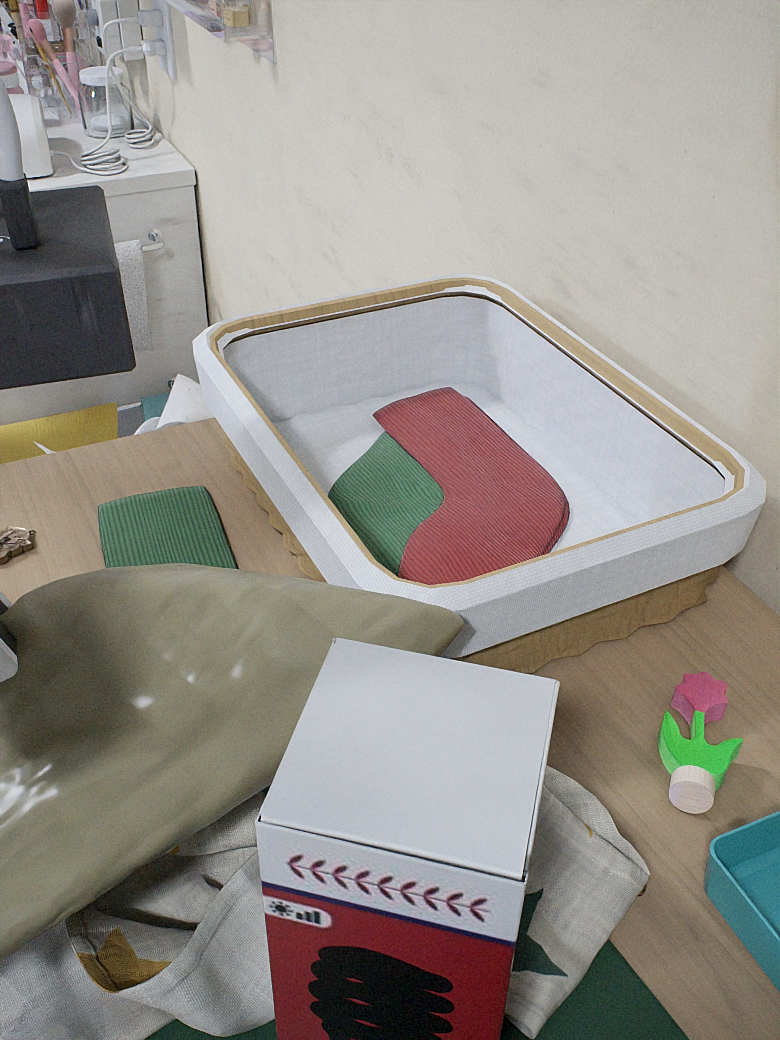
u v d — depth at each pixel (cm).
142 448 70.3
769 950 39.7
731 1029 39.0
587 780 48.4
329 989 27.5
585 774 48.6
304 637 40.3
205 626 40.4
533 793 24.3
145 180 150.5
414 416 71.0
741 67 52.7
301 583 43.4
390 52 87.4
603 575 49.7
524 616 48.8
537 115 70.1
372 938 25.4
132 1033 37.4
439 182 85.3
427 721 26.1
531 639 51.9
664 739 48.4
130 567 43.4
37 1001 38.9
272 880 25.0
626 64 60.6
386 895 24.2
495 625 48.1
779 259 53.6
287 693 38.4
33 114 146.2
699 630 56.8
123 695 38.7
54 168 151.5
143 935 38.7
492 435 69.8
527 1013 37.8
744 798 47.7
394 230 95.6
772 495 58.5
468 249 83.7
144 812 34.4
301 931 26.1
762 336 56.1
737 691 53.2
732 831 42.7
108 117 151.0
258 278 138.7
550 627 52.0
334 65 98.6
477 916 23.7
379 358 74.1
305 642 40.2
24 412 163.2
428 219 88.8
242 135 129.6
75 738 37.5
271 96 116.5
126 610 39.6
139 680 39.0
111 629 38.8
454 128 80.8
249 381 70.3
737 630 56.9
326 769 24.8
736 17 52.1
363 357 73.6
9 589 58.4
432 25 79.9
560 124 68.0
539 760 25.2
